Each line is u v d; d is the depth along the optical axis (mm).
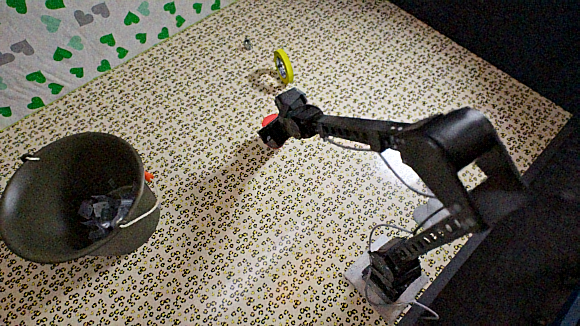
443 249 848
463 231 399
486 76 1131
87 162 808
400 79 1127
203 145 1004
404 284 696
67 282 815
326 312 778
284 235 868
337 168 963
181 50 1200
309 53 1189
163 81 1129
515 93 1094
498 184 349
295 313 778
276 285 808
